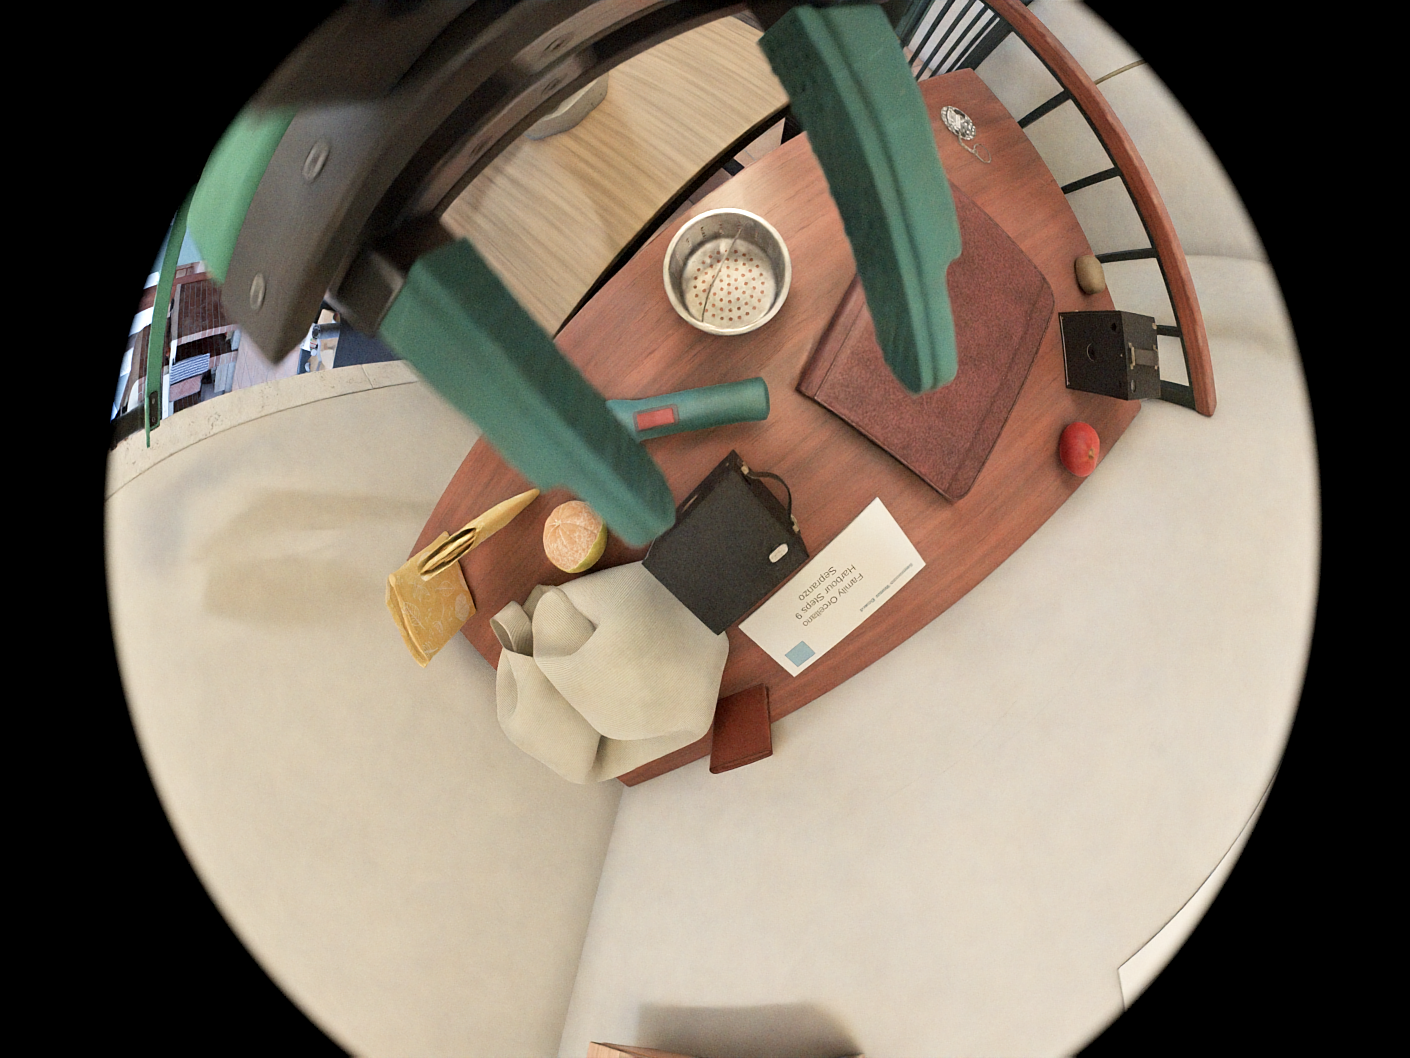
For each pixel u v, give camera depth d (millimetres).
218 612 150
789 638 460
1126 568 241
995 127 214
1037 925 101
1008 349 293
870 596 433
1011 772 229
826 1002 154
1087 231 596
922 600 435
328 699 272
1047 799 181
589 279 435
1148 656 168
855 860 274
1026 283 263
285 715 201
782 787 416
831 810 343
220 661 132
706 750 548
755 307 341
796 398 369
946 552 411
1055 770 193
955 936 146
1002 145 224
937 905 182
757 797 427
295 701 224
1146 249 159
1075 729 201
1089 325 246
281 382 332
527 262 427
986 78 446
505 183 379
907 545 409
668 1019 189
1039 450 356
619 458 76
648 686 359
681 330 354
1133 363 199
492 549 453
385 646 394
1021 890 137
